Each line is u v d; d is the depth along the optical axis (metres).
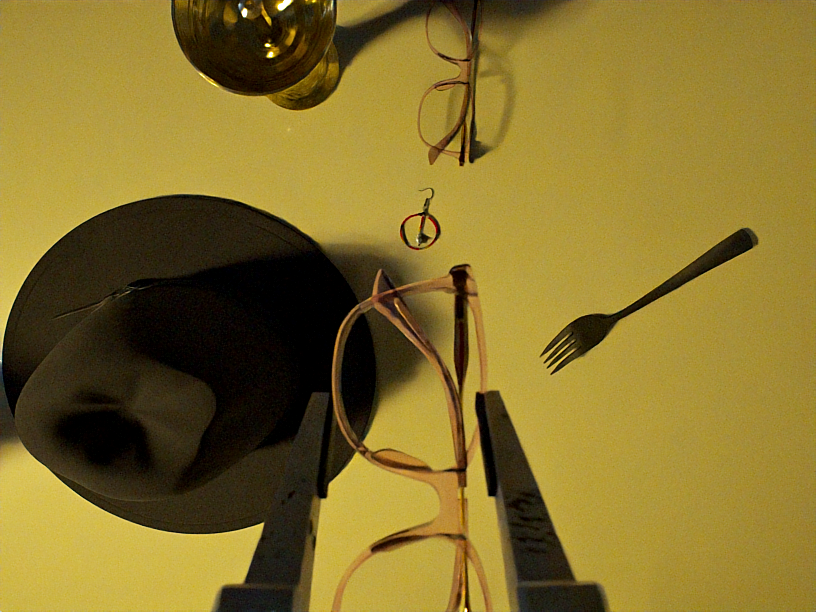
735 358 0.463
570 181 0.446
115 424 0.378
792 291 0.452
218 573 0.510
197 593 0.514
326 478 0.141
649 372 0.467
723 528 0.486
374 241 0.459
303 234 0.460
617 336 0.463
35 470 0.502
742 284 0.453
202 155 0.453
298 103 0.438
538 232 0.453
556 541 0.120
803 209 0.442
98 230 0.460
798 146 0.435
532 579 0.113
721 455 0.476
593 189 0.446
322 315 0.463
